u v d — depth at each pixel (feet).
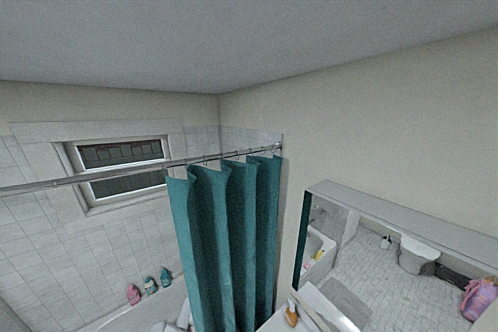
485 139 1.092
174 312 5.209
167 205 4.434
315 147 2.200
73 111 2.920
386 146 1.549
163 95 3.650
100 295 4.099
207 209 2.339
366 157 1.711
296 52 1.385
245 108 3.412
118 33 1.044
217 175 1.963
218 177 1.963
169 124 3.843
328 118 1.965
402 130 1.430
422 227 1.242
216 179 1.983
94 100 3.035
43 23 0.925
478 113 1.094
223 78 2.384
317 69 1.924
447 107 1.197
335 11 0.831
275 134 2.786
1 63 1.636
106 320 4.204
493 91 1.032
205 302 2.562
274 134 2.807
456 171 1.225
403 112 1.401
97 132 3.147
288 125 2.519
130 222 4.010
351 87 1.691
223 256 2.406
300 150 2.426
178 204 1.770
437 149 1.282
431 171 1.335
